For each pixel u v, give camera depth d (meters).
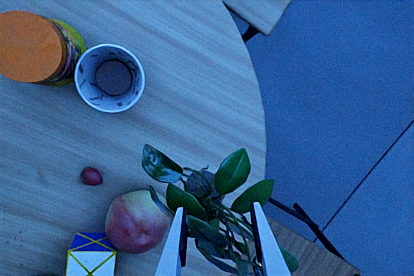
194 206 0.213
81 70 0.446
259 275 0.217
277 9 0.818
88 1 0.498
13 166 0.517
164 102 0.534
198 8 0.520
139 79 0.462
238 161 0.222
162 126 0.539
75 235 0.535
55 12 0.494
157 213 0.493
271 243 0.178
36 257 0.543
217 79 0.540
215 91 0.543
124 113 0.528
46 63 0.384
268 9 0.815
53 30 0.380
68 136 0.521
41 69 0.384
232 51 0.537
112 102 0.480
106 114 0.524
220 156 0.561
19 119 0.509
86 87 0.461
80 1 0.496
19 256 0.539
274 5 0.816
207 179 0.222
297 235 0.919
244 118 0.557
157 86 0.529
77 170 0.531
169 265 0.172
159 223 0.492
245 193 0.233
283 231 0.910
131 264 0.567
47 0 0.491
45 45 0.381
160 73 0.526
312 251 0.930
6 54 0.378
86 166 0.532
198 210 0.215
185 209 0.209
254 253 0.907
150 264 0.571
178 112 0.540
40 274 0.548
